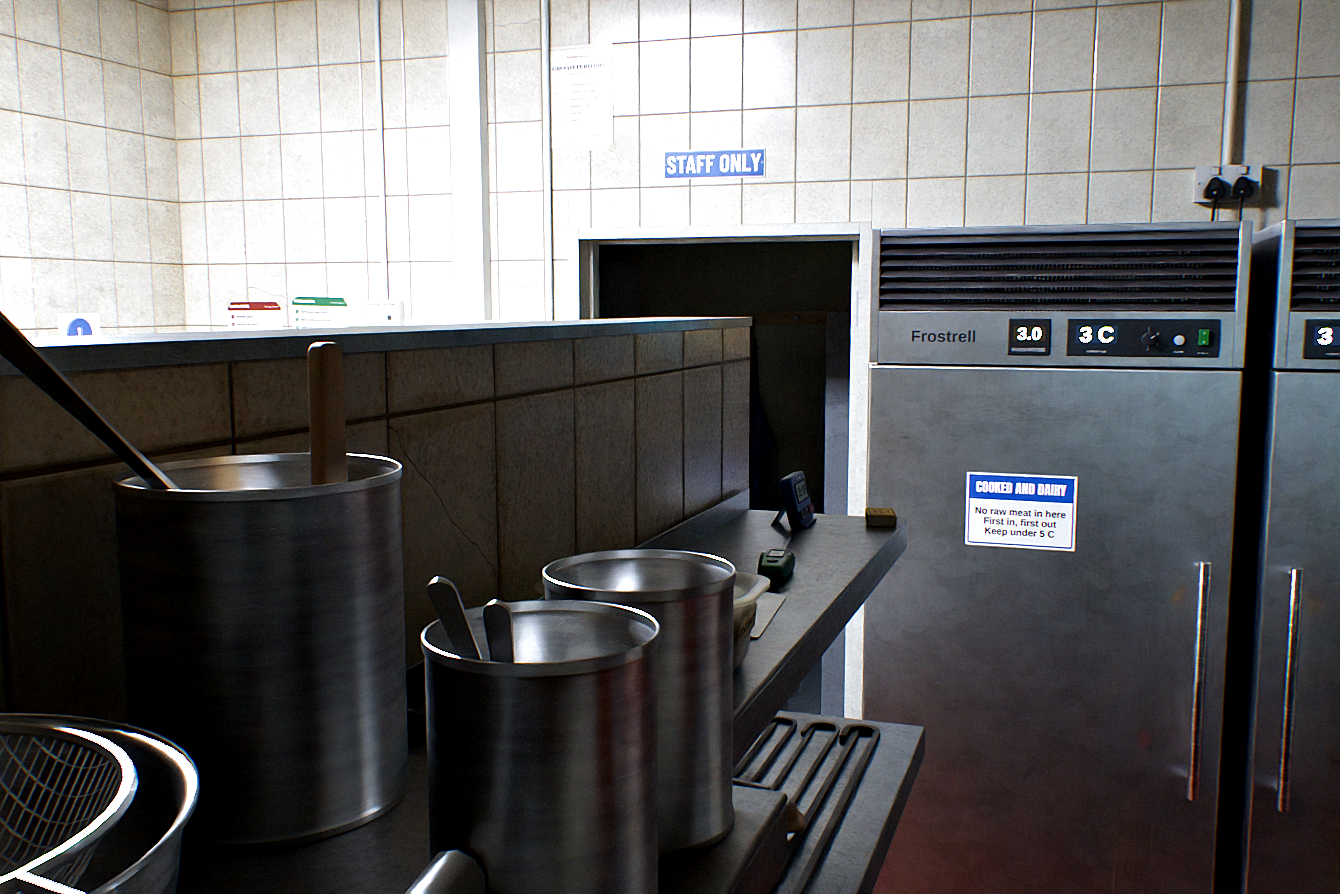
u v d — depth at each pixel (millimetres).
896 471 2458
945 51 3140
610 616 465
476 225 3586
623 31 3418
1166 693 2338
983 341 2375
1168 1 2958
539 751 394
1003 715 2447
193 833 511
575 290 3559
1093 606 2363
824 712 4643
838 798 1369
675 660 494
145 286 3860
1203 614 2242
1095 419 2320
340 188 3781
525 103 3542
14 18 3366
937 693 2486
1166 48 2970
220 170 3919
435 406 871
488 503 950
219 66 3873
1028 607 2404
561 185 3536
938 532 2445
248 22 3818
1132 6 2984
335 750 522
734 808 553
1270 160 2925
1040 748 2430
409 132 3679
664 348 1323
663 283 7575
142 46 3810
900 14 3166
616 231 3495
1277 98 2904
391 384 813
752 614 931
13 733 411
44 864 311
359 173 3752
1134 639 2346
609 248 7665
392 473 543
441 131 3643
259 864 499
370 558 530
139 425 600
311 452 533
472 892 392
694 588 493
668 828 502
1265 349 2336
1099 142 3045
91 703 578
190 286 4013
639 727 414
